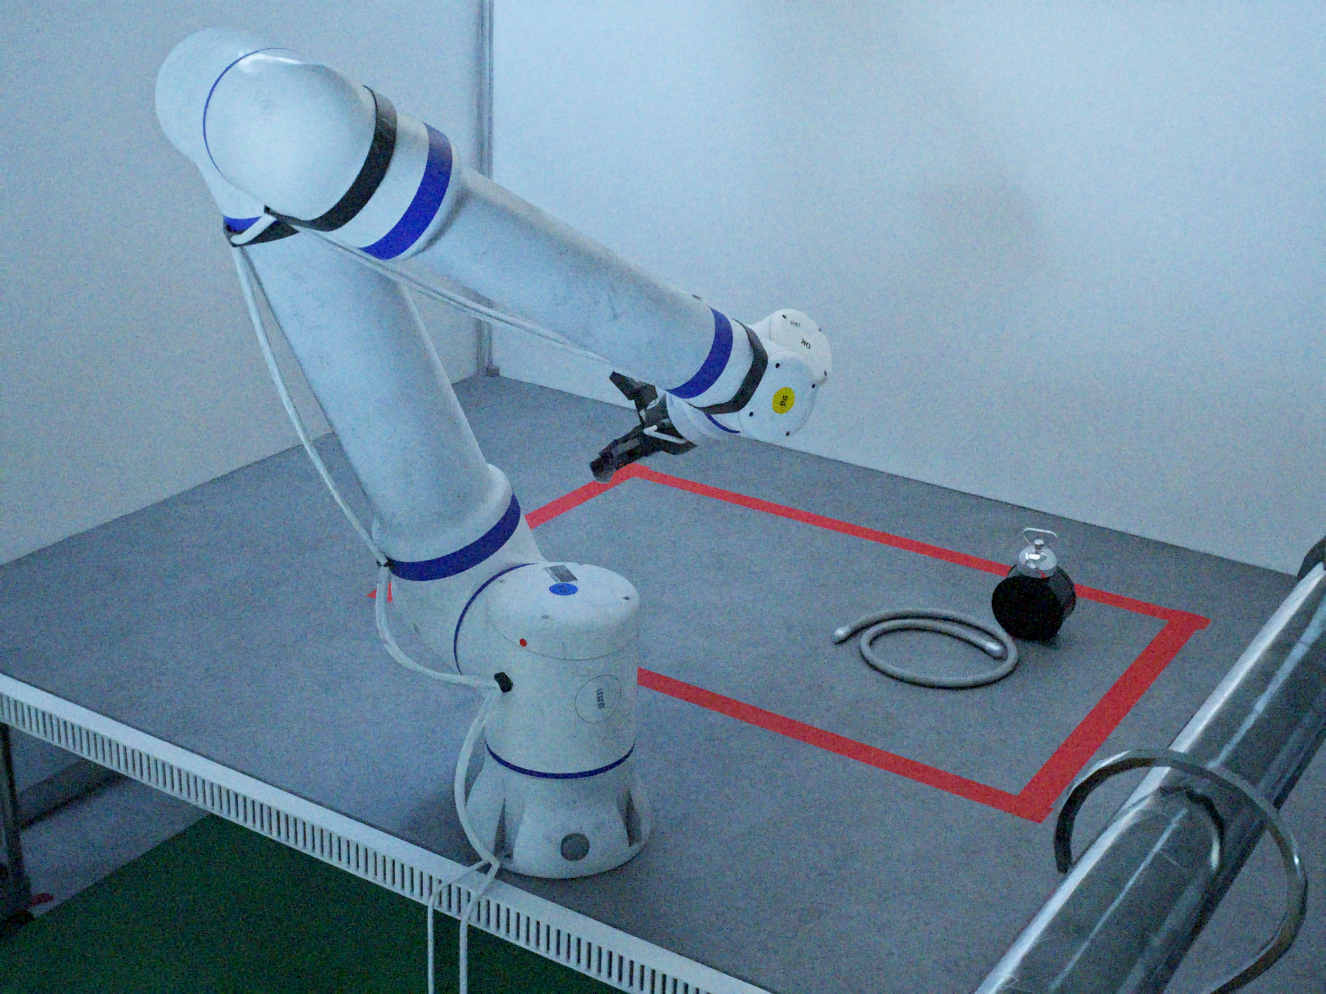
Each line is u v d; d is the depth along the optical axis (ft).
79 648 7.597
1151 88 8.482
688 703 7.389
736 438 10.259
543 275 5.604
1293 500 8.726
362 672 7.512
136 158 8.423
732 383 6.153
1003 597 8.004
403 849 6.350
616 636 6.011
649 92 9.924
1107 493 9.223
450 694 7.372
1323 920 6.180
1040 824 6.662
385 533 6.341
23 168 7.898
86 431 8.560
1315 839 6.649
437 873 6.225
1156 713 7.484
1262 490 8.791
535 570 6.274
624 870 6.273
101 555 8.453
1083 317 9.003
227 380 9.281
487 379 11.014
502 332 10.983
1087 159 8.747
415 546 6.253
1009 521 9.310
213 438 9.295
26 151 7.890
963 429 9.542
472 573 6.312
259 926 8.999
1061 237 8.936
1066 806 1.191
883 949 5.922
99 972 8.614
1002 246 9.114
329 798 6.614
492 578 6.339
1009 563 8.822
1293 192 8.287
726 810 6.656
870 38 9.146
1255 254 8.463
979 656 7.891
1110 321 8.935
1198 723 1.229
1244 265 8.506
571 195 10.407
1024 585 7.924
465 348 10.948
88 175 8.209
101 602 8.002
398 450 6.050
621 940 5.921
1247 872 6.430
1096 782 1.174
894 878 6.300
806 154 9.535
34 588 8.102
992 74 8.867
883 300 9.558
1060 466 9.314
